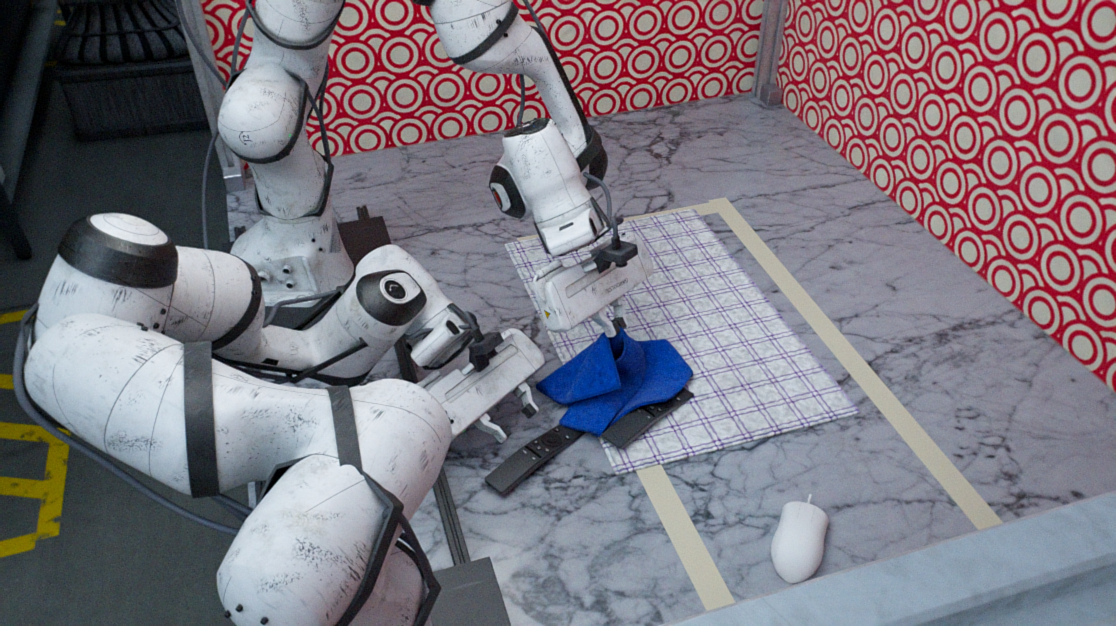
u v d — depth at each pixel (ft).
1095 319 4.588
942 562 0.615
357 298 3.894
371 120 6.357
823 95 6.488
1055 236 4.725
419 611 2.791
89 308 2.744
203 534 7.325
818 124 6.622
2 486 7.723
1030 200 4.837
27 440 8.131
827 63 6.365
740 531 3.911
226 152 6.066
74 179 11.611
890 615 0.584
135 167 11.846
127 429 2.450
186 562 7.121
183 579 7.002
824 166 6.317
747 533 3.903
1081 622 0.614
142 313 2.829
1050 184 4.689
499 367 4.270
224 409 2.460
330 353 4.012
